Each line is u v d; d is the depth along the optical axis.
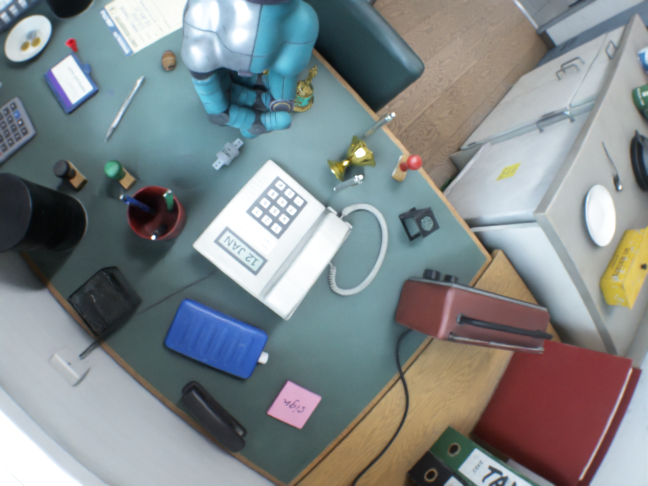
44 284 0.489
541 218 0.634
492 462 0.547
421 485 0.615
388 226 0.683
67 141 0.509
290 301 0.542
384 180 0.685
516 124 1.183
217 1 0.286
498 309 0.558
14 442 0.179
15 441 0.180
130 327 0.532
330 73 0.663
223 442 0.511
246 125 0.435
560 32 1.807
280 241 0.574
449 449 0.650
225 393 0.574
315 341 0.628
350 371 0.646
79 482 0.197
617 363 0.508
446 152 1.620
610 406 0.471
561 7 2.107
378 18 0.545
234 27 0.288
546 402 0.605
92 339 0.519
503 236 0.786
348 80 0.717
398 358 0.671
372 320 0.664
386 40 0.555
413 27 1.614
